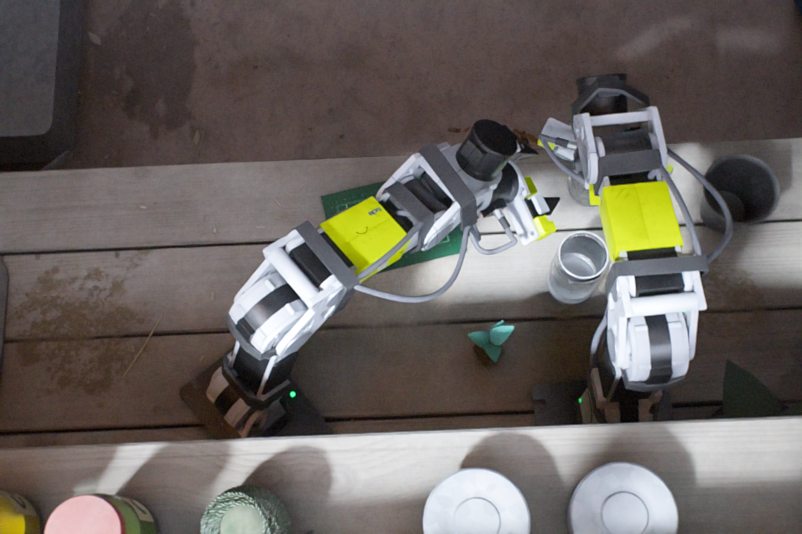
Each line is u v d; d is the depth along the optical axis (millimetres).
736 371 1168
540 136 1190
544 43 2478
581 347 1361
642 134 1045
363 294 1389
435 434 969
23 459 972
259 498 882
